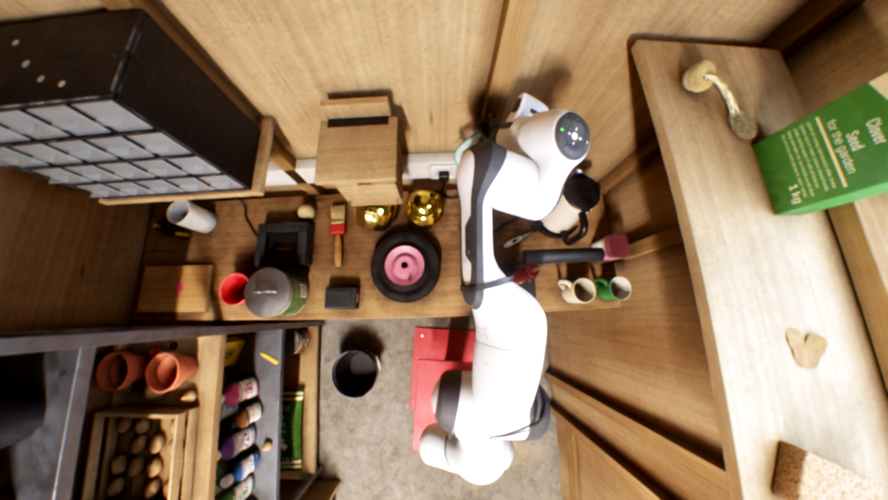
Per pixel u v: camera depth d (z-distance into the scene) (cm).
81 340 50.6
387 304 94.6
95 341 53.1
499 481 159.2
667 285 79.7
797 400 31.4
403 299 90.6
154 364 79.1
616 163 95.1
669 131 40.1
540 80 58.9
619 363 103.4
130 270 95.7
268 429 118.3
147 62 36.2
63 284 75.5
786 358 32.6
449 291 95.8
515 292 39.7
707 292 34.5
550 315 173.7
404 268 97.4
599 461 116.3
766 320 33.7
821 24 39.8
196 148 45.3
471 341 176.8
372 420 166.5
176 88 41.0
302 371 161.2
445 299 95.2
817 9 39.2
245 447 110.0
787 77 43.3
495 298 39.0
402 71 55.7
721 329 33.4
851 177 28.8
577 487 133.7
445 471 160.3
